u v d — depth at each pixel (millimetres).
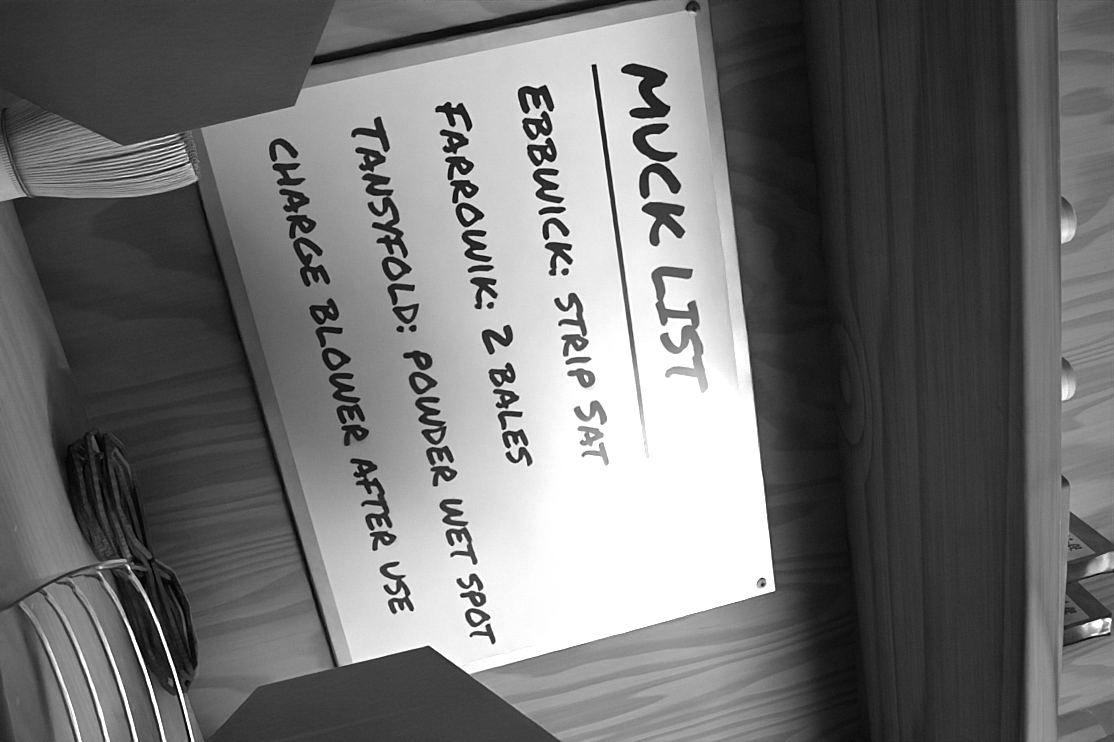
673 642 790
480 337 678
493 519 722
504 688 776
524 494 720
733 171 680
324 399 672
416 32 617
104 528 576
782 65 664
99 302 633
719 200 679
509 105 634
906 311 616
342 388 672
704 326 705
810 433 754
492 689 774
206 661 724
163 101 64
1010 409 535
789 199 694
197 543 694
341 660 736
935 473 628
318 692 66
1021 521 549
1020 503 546
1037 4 455
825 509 777
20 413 533
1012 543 562
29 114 435
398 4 610
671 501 743
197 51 59
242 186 620
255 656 729
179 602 674
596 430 715
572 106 641
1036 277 499
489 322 676
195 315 646
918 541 671
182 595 667
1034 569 556
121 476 614
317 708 63
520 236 662
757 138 676
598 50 633
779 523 774
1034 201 485
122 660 601
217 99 66
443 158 637
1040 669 580
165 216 624
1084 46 697
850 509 765
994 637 604
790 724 837
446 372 681
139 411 659
